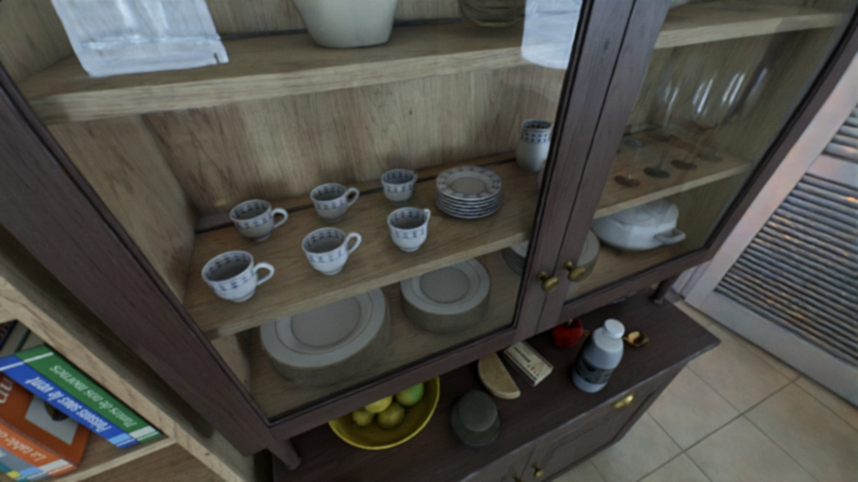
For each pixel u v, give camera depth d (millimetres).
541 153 695
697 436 1540
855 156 1368
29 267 332
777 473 1428
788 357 1791
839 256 1519
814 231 1536
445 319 666
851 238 1451
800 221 1573
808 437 1533
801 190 1539
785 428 1564
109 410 458
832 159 1411
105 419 470
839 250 1493
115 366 408
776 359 1834
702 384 1729
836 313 1574
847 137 1358
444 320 673
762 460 1466
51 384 406
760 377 1756
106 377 404
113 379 409
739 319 1919
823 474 1419
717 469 1441
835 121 1367
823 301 1606
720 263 1895
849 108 1324
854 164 1367
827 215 1497
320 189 592
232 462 643
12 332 395
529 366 878
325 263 461
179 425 505
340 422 759
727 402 1658
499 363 880
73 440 500
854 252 1470
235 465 652
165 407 483
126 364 428
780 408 1634
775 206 1613
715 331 1976
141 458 790
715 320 2037
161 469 772
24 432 430
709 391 1700
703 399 1670
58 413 489
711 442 1521
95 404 443
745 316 1888
